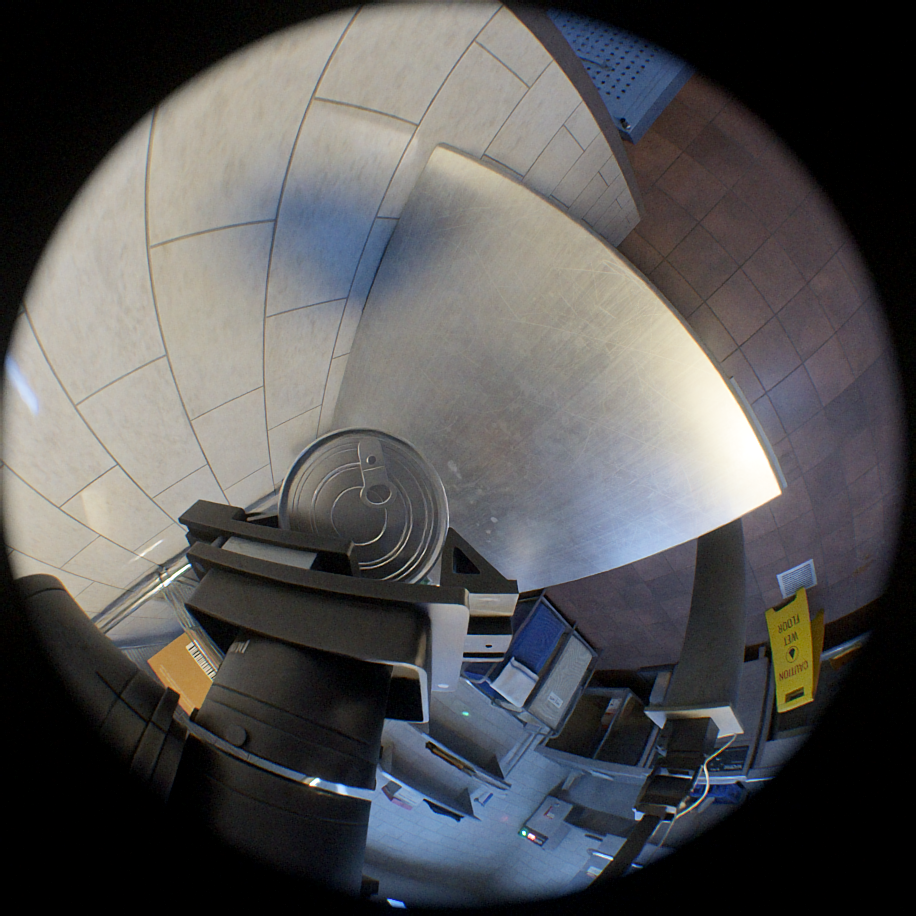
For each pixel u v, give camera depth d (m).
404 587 0.082
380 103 0.109
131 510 0.225
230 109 0.053
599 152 0.277
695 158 0.413
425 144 0.168
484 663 1.585
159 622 0.480
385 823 0.840
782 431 0.645
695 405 0.160
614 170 0.344
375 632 0.070
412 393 0.333
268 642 0.063
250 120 0.070
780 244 0.380
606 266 0.157
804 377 0.513
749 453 0.142
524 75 0.116
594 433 0.222
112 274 0.077
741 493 0.155
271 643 0.062
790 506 0.683
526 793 1.250
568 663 1.678
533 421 0.254
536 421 0.252
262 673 0.053
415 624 0.074
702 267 0.633
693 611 0.470
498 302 0.220
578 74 0.117
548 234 0.168
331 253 0.225
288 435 0.438
